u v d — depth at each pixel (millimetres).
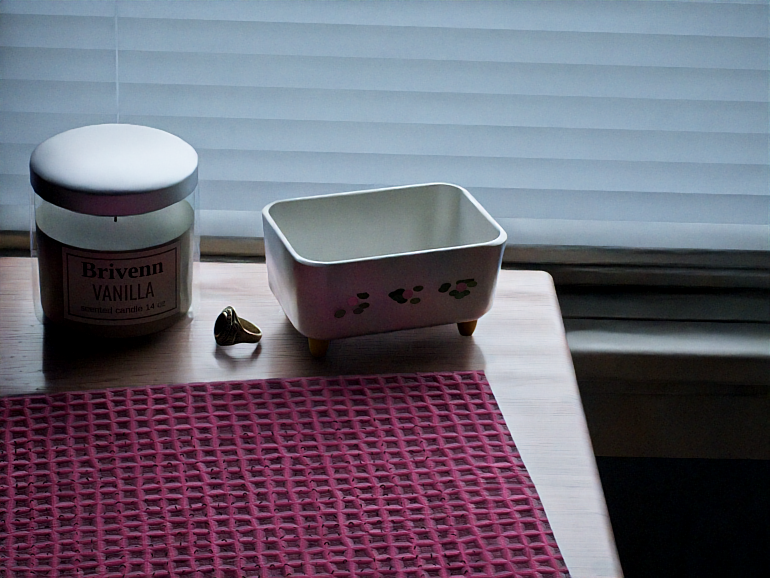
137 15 1198
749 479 1358
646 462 1349
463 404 1063
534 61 1220
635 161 1266
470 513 973
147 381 1079
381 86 1225
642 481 1356
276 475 996
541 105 1242
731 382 1269
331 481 994
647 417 1315
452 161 1259
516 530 961
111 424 1029
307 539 949
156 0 1199
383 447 1024
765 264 1286
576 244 1276
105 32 1207
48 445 1010
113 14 1198
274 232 1103
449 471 1005
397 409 1055
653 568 1390
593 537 968
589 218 1272
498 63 1232
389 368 1103
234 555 935
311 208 1143
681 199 1277
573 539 966
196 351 1110
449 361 1113
